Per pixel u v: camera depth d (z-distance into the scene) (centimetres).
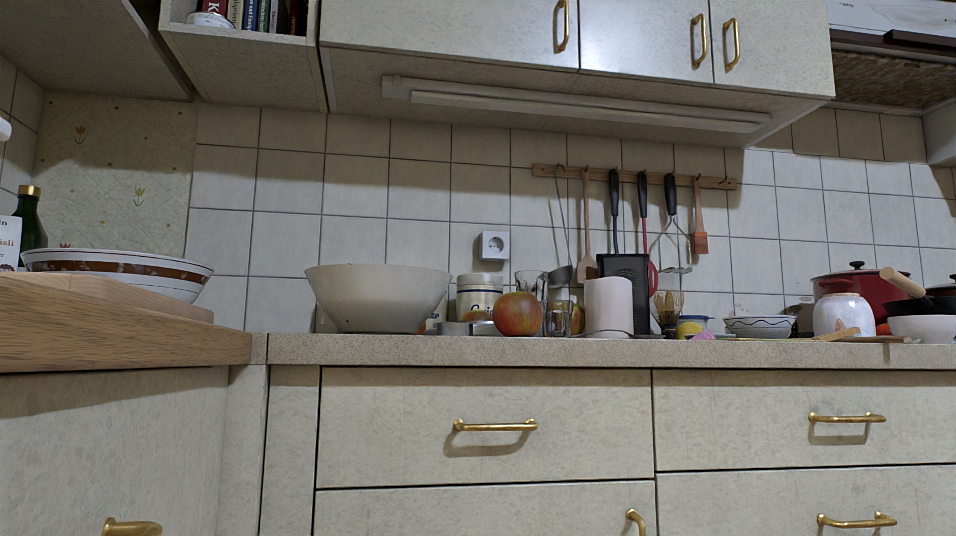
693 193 152.9
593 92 125.6
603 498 76.5
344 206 134.7
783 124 141.5
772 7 127.6
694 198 149.5
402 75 118.9
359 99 130.0
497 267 139.3
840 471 83.8
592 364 76.3
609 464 77.4
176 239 127.3
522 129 146.0
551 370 78.0
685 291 147.8
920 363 86.1
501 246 137.9
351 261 132.9
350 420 72.0
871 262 160.1
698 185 149.8
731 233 153.1
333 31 107.2
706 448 80.4
